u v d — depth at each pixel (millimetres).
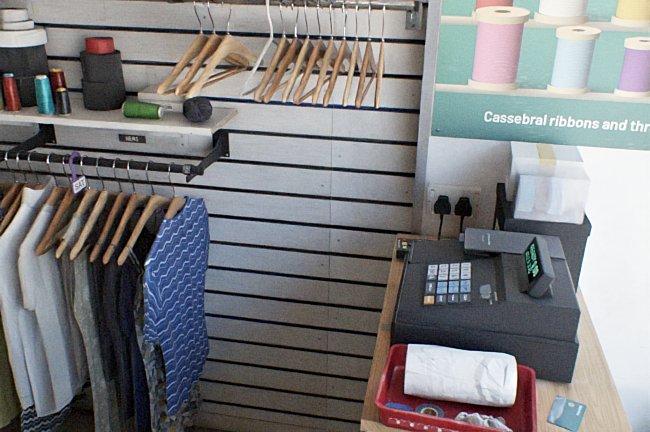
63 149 2123
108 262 1793
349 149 1937
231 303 2247
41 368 1961
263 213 2080
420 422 1090
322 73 1500
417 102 1841
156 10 1875
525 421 1129
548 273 1187
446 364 1141
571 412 1164
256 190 2068
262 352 2309
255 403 2412
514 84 1650
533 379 1171
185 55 1584
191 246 1939
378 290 2115
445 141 1747
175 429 2126
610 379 1257
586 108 1641
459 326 1242
